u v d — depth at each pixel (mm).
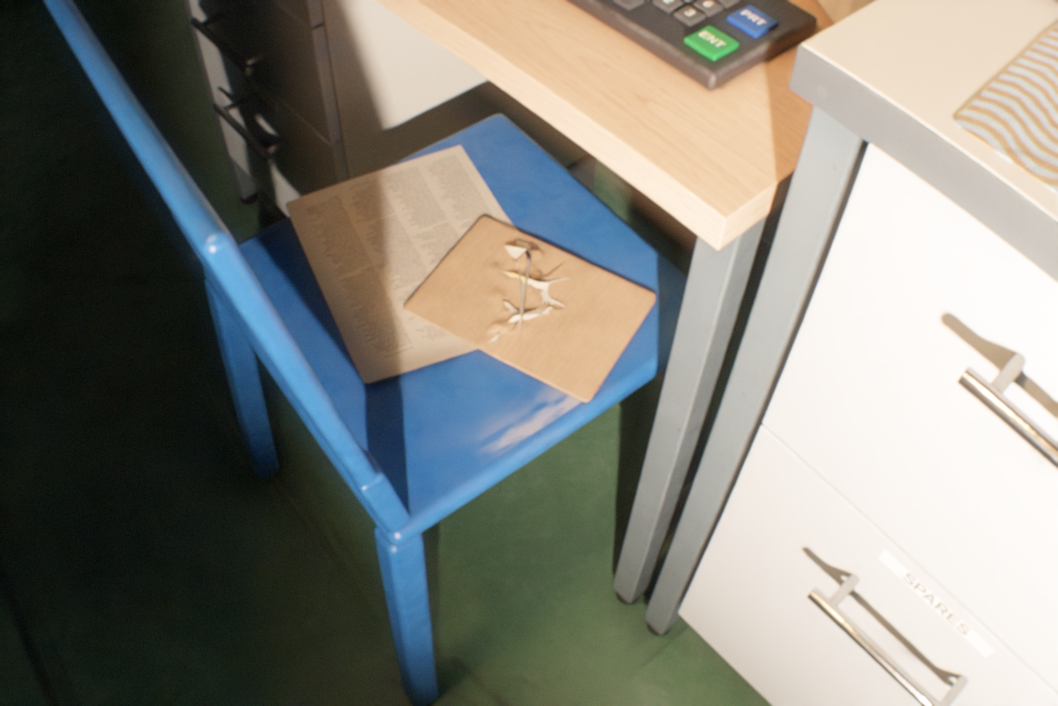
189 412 1369
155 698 1106
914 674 714
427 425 843
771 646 904
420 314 912
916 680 657
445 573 1226
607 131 626
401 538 785
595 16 701
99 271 1538
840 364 596
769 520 777
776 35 672
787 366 644
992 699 639
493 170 1040
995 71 443
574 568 1232
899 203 481
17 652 1129
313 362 883
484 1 722
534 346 891
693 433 851
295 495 1291
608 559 1240
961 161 404
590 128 638
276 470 1303
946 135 408
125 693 1107
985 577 579
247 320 500
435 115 1203
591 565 1234
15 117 1808
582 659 1156
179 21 1998
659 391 1401
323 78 1028
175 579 1208
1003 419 441
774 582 828
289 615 1184
